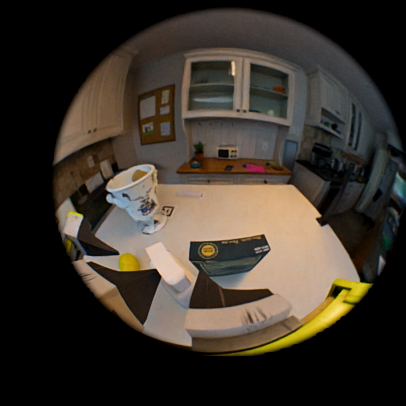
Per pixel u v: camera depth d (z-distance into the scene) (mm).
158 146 1191
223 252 138
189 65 516
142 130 1026
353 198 1157
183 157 1311
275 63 515
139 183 229
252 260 158
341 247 223
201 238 337
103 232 213
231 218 435
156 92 791
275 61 494
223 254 135
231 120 1101
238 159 1290
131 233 282
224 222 413
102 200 355
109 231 237
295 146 1267
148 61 412
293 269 219
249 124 1119
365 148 891
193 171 923
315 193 1031
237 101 772
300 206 502
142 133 1048
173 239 315
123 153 919
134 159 1171
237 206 505
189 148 1136
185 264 241
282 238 338
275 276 211
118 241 223
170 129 1091
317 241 294
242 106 798
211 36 289
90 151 367
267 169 1041
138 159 1242
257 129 1153
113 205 421
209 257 129
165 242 296
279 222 412
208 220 417
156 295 120
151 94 788
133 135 1039
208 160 1207
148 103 847
